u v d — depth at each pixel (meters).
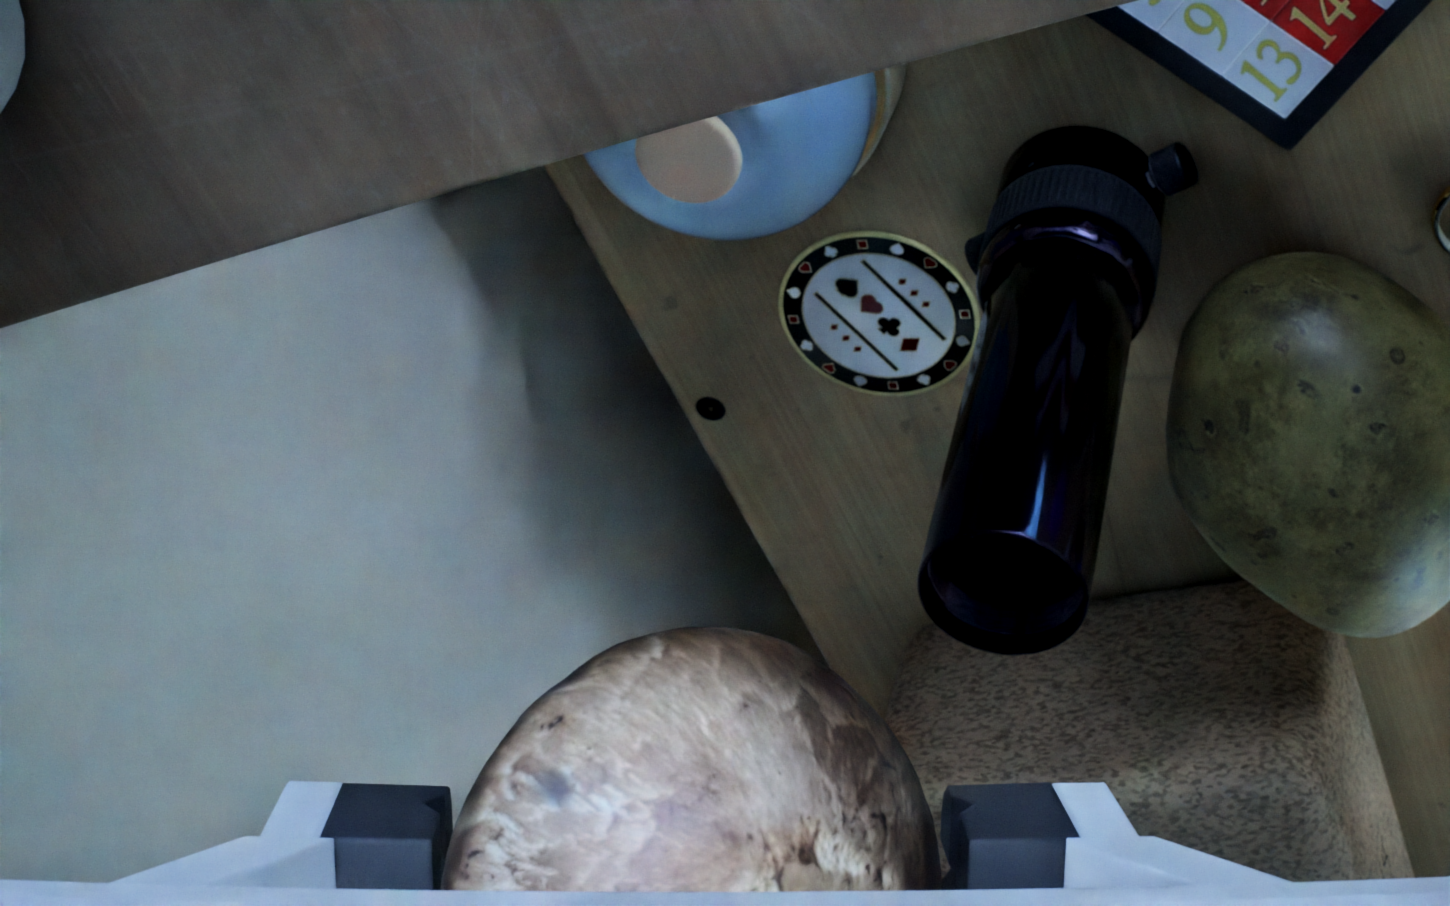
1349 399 0.429
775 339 0.531
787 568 0.582
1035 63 0.462
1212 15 0.433
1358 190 0.462
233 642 0.456
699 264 0.521
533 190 0.606
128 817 0.417
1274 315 0.435
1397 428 0.429
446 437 0.544
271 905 0.135
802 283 0.516
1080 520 0.384
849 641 0.595
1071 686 0.532
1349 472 0.430
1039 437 0.393
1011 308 0.427
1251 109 0.444
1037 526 0.376
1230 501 0.444
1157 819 0.501
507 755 0.169
